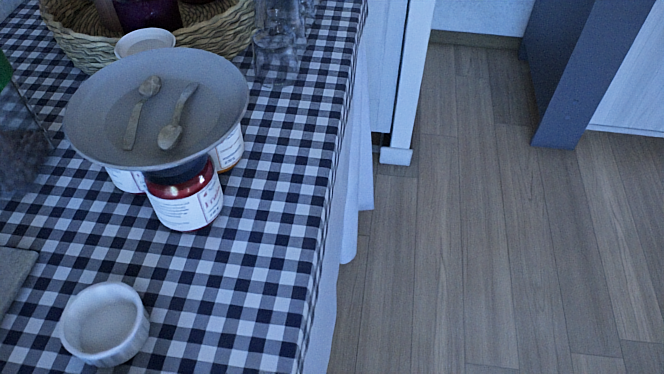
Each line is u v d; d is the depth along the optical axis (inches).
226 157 22.34
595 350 47.22
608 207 58.51
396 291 51.36
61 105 26.32
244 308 18.83
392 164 62.81
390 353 47.12
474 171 62.11
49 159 23.77
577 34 53.39
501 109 69.67
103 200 22.15
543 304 50.40
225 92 20.40
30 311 18.65
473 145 65.05
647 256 54.08
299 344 18.18
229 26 27.14
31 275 19.66
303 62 28.75
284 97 26.74
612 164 63.01
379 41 51.31
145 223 21.35
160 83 20.71
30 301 18.92
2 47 29.85
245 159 23.80
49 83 27.54
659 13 49.09
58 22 25.73
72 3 30.96
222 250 20.49
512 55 78.01
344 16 31.95
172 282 19.52
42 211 21.74
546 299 50.76
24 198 22.21
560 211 58.10
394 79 54.52
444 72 75.02
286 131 25.04
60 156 23.90
